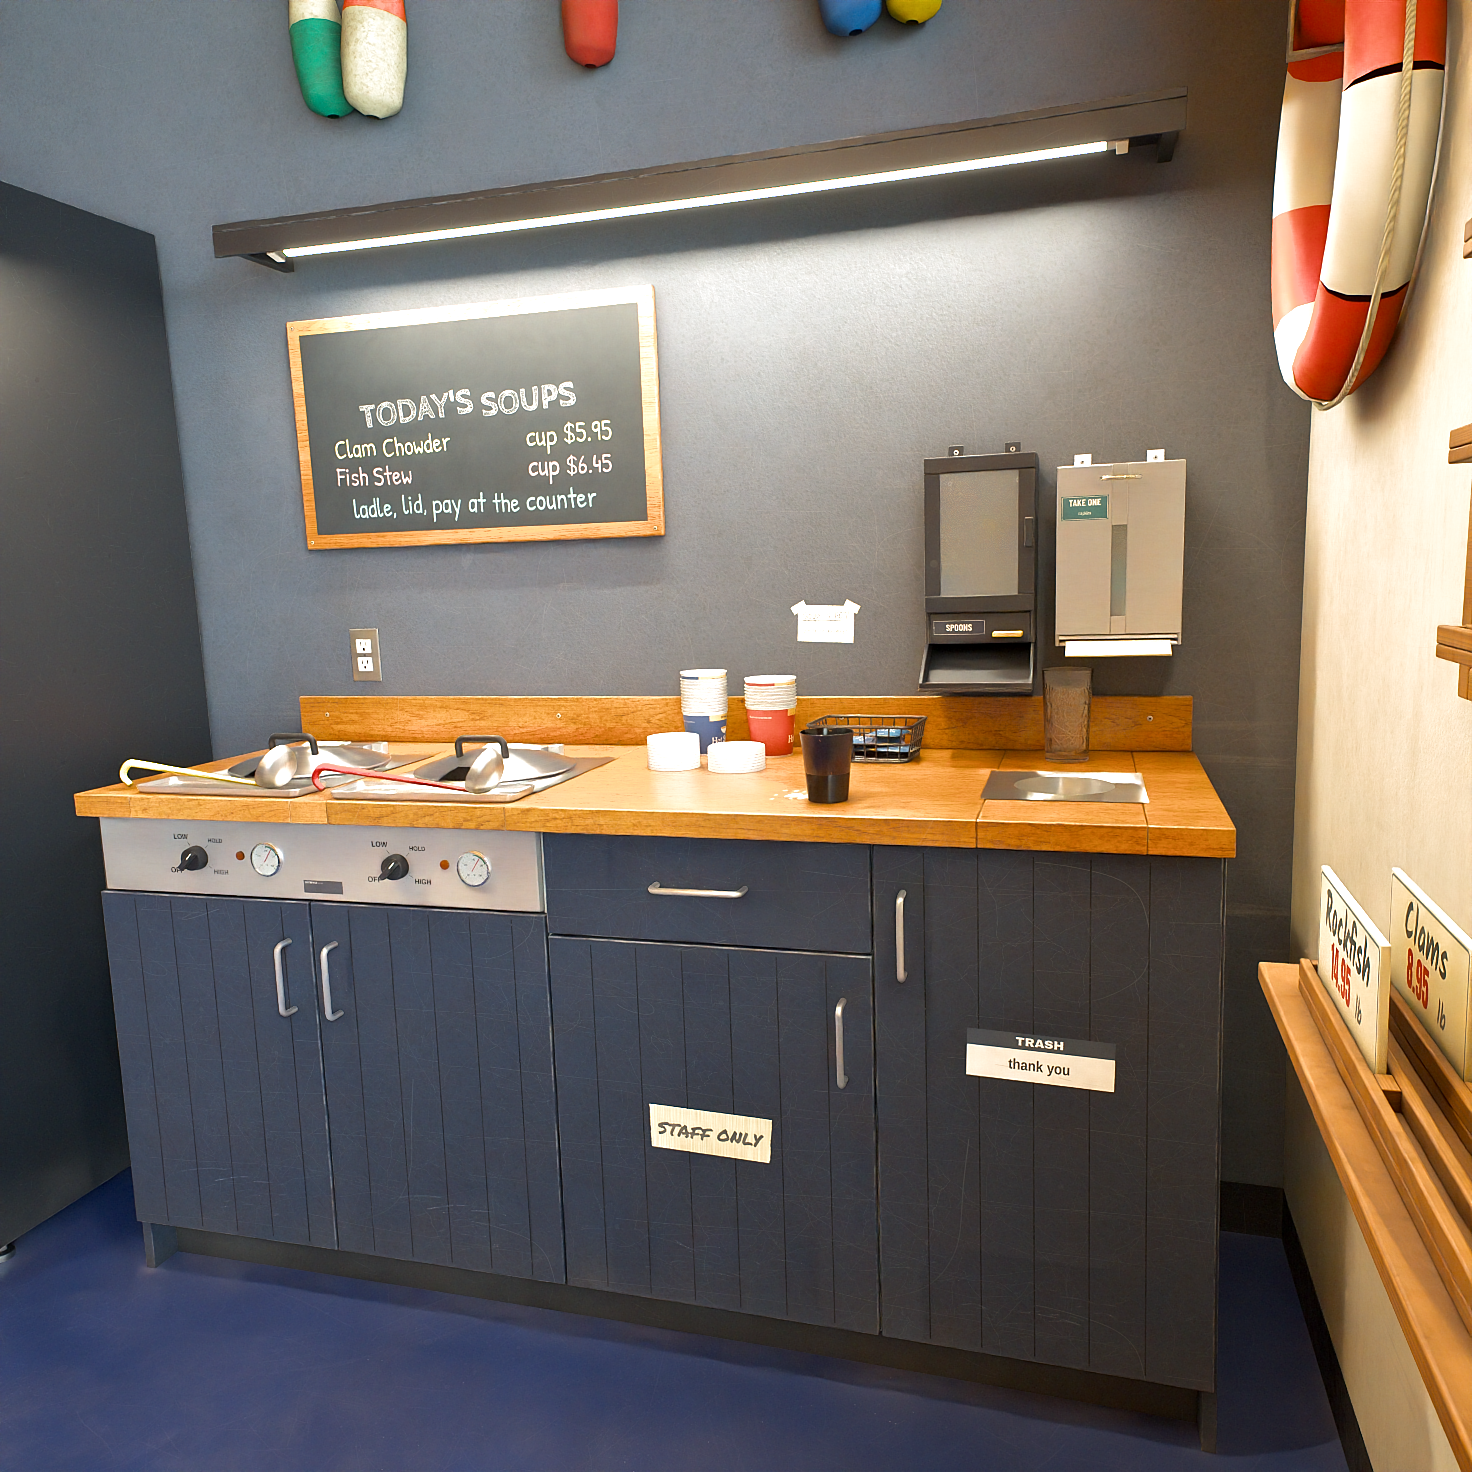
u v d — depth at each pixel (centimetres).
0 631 214.3
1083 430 203.9
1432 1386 52.5
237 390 251.9
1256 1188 215.2
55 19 250.5
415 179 232.7
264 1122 203.6
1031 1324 168.4
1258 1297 199.0
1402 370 137.9
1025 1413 173.8
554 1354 189.9
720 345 220.1
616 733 236.7
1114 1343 165.3
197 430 256.3
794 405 217.8
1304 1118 193.4
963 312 206.7
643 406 224.1
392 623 249.7
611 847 176.3
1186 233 194.8
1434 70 120.5
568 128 222.2
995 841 157.2
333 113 228.2
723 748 202.4
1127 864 154.7
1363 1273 153.5
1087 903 156.9
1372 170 123.9
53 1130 226.7
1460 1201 61.7
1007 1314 169.3
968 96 201.3
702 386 222.3
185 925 202.1
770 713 212.0
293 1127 202.0
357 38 218.5
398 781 189.8
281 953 197.1
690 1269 183.5
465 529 239.0
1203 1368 162.2
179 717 255.5
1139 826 151.6
